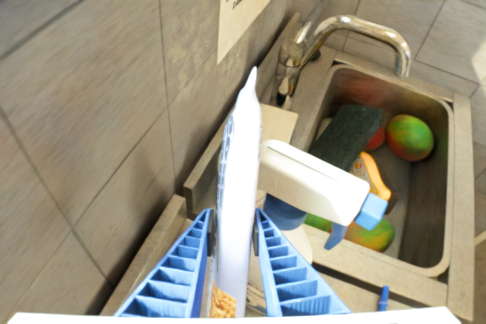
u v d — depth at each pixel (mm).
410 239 630
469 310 439
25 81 170
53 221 237
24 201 201
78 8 186
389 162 783
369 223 212
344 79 757
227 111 578
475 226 1022
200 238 162
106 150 273
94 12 199
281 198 237
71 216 257
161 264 128
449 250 493
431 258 520
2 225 189
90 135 245
